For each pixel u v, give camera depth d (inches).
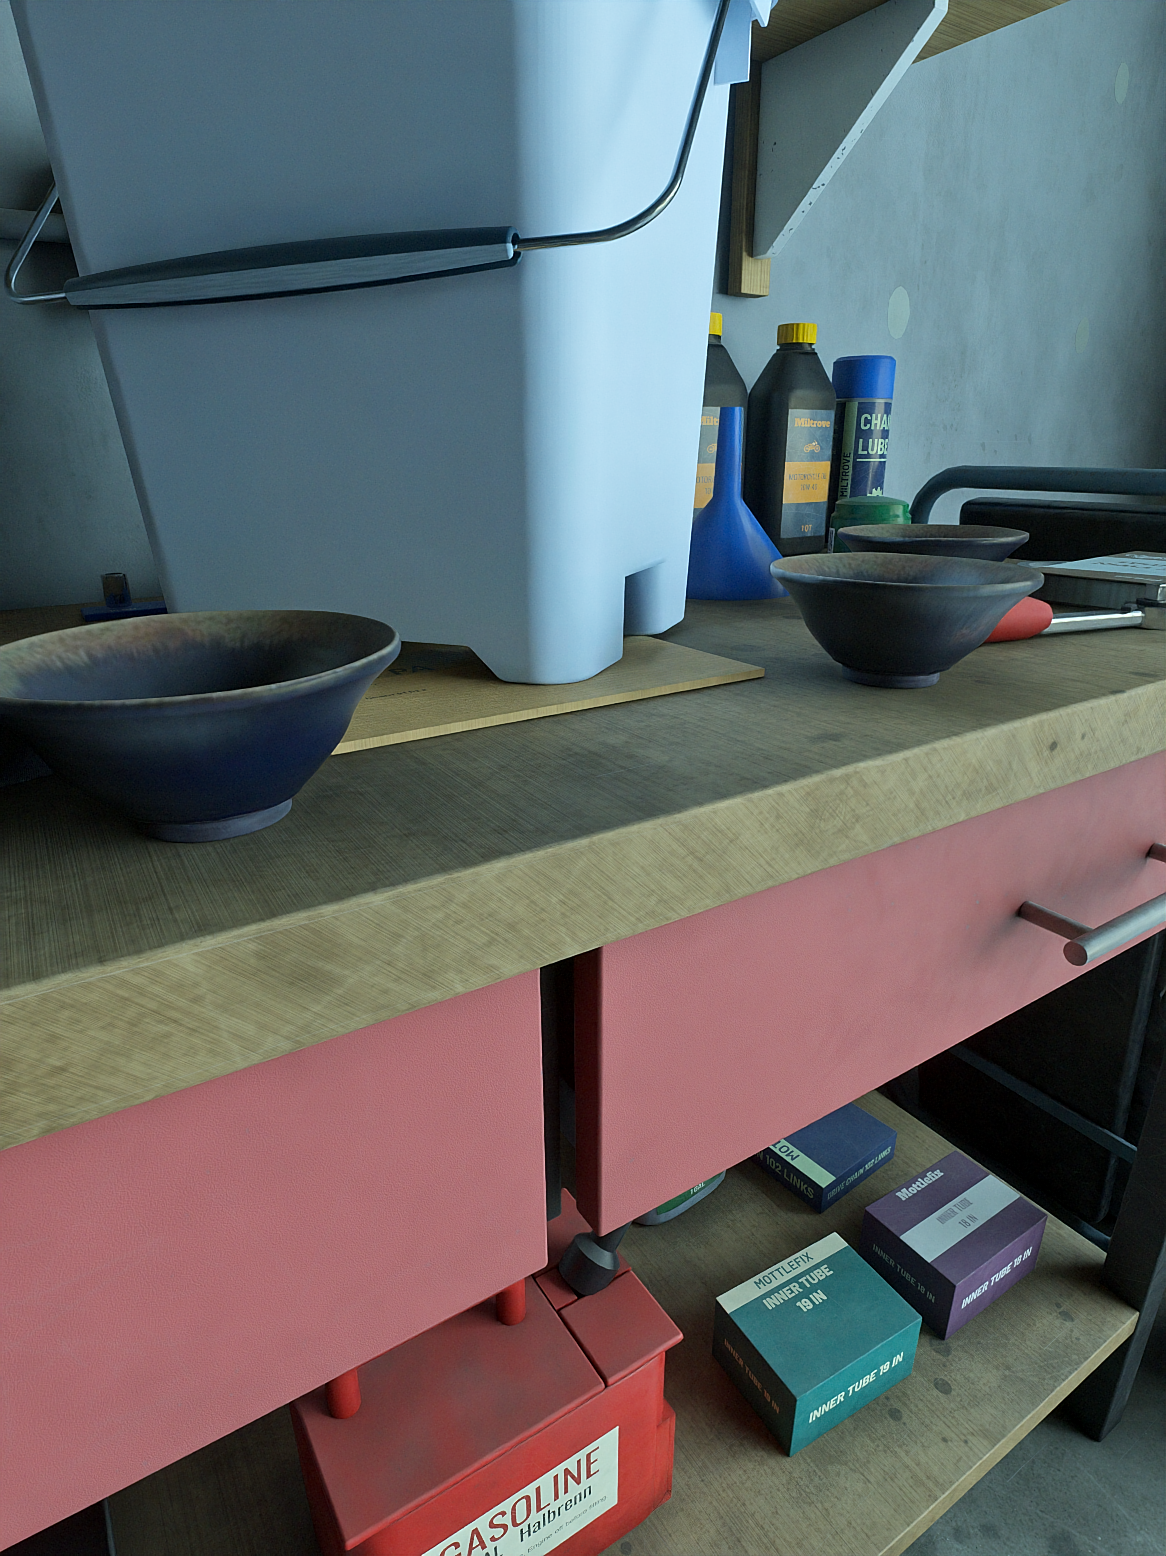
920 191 40.38
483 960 9.99
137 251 15.54
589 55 12.29
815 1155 40.14
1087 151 45.61
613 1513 26.32
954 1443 29.70
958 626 15.13
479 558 15.51
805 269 38.22
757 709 15.26
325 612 12.28
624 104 13.44
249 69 13.52
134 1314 9.46
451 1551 22.58
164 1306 9.63
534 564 15.18
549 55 12.08
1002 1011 18.27
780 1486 28.54
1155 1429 37.36
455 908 9.58
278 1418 30.73
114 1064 8.06
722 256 35.84
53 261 24.46
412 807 11.20
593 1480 25.15
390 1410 23.43
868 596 14.79
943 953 16.29
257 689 8.49
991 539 21.65
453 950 9.73
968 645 15.65
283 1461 29.37
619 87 13.16
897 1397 31.23
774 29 30.32
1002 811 15.94
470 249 12.77
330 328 14.78
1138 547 33.87
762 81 33.16
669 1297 35.16
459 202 13.19
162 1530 27.39
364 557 16.39
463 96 12.56
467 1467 22.08
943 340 43.97
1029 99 42.34
